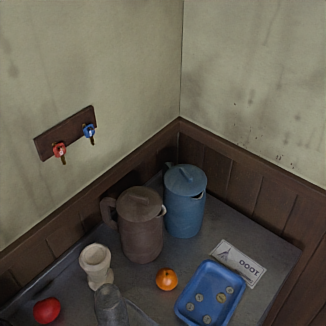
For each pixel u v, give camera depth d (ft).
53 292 2.995
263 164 3.119
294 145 2.858
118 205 2.824
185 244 3.336
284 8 2.306
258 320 2.830
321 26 2.214
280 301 4.274
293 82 2.555
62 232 2.951
